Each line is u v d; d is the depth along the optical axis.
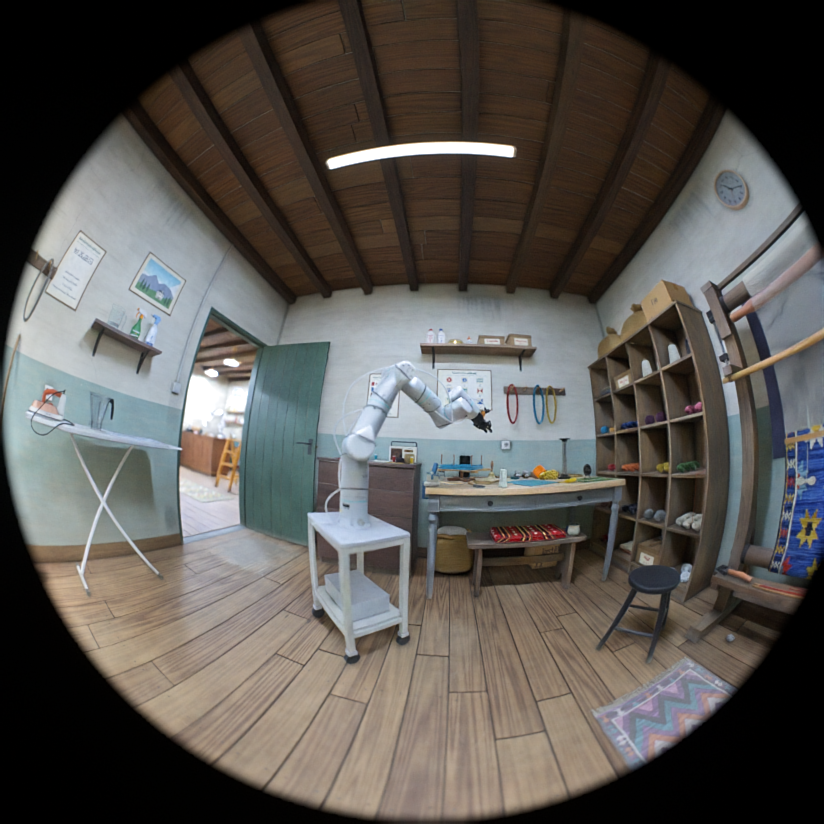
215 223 1.198
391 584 1.421
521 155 0.961
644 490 1.262
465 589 1.373
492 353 2.274
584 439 2.061
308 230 1.688
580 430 2.083
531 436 2.119
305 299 2.684
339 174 1.167
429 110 0.699
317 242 1.857
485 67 0.338
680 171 0.442
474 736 0.220
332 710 0.303
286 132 0.652
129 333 0.725
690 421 0.996
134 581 0.377
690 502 0.908
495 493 1.347
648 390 1.415
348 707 0.337
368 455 0.954
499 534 1.386
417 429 2.221
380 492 1.702
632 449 1.628
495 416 2.187
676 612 0.471
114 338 0.594
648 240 1.202
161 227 0.695
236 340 3.790
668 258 1.045
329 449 2.245
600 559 1.498
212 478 3.732
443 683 0.518
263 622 0.704
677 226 0.810
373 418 1.001
